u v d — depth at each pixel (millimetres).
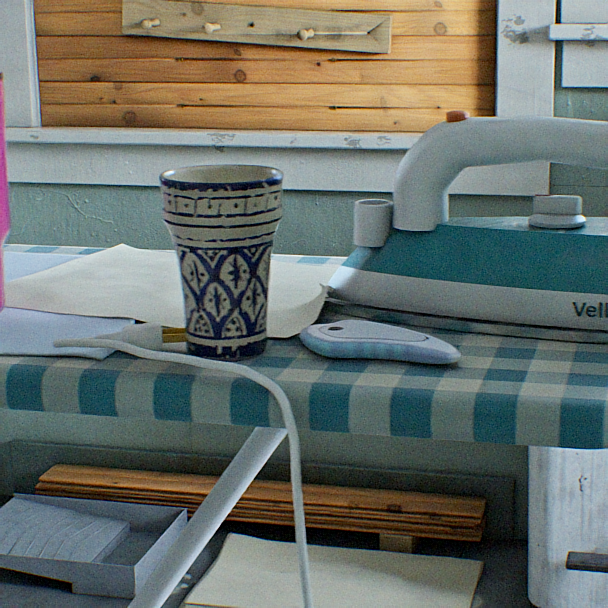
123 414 896
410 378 876
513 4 2511
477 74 2577
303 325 995
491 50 2561
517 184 2590
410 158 989
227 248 891
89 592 2564
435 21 2573
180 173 936
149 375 893
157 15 2681
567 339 948
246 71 2684
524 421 829
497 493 2748
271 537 2805
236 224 883
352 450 2819
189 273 907
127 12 2695
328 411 858
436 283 985
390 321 1006
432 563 2635
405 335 919
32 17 2765
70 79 2777
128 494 2840
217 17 2653
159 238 2811
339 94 2650
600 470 2338
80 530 2763
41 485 2883
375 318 1012
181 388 881
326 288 1031
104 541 2731
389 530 2719
